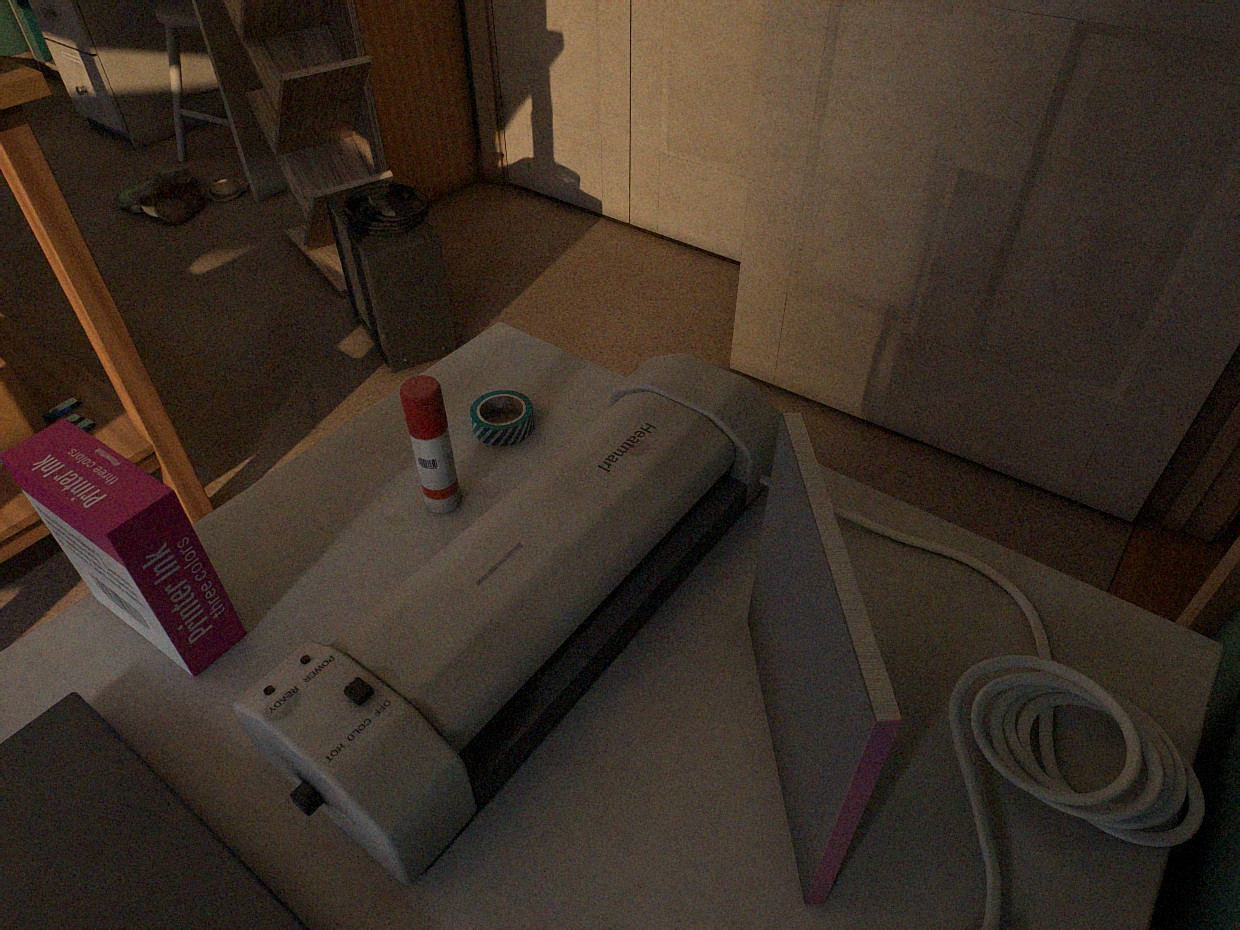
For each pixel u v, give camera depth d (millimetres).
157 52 2781
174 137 2920
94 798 387
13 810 383
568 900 373
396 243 1750
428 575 428
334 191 1998
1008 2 1200
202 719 439
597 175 2380
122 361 1318
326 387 1884
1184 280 1272
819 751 335
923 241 1480
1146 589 1444
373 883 379
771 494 405
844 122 1437
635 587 466
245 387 1887
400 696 373
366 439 600
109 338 1286
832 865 343
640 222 2379
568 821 399
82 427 1437
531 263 2272
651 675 456
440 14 2284
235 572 511
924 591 496
